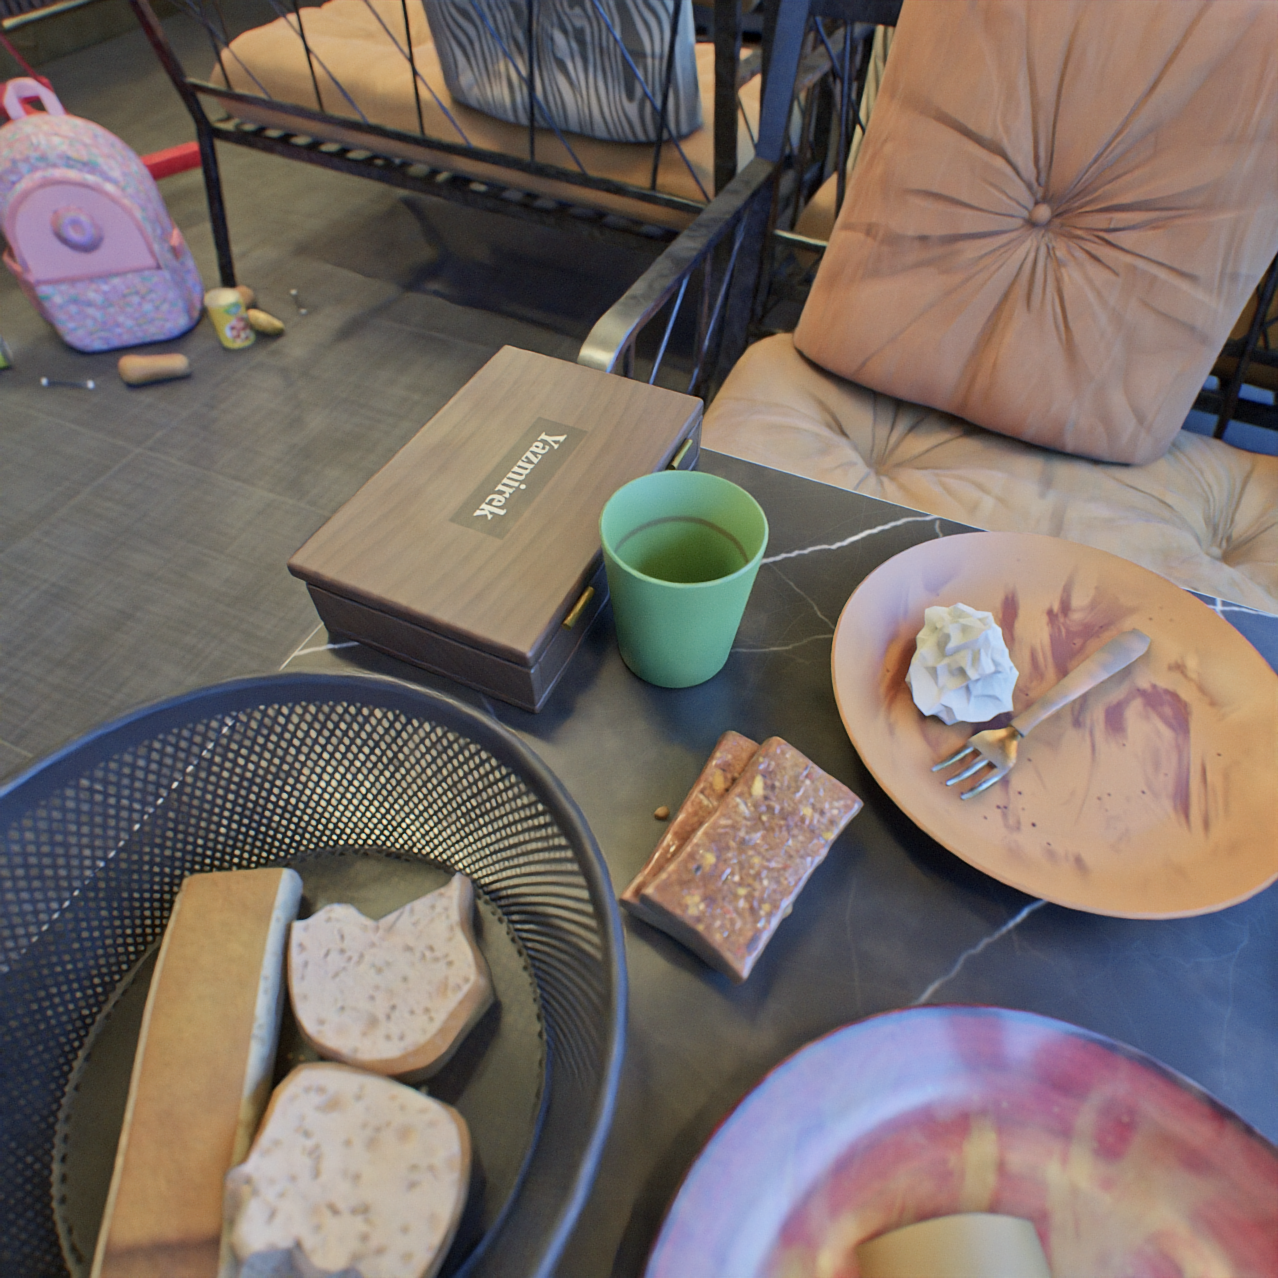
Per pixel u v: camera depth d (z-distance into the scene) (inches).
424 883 12.80
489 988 11.00
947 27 31.26
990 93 30.94
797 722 14.77
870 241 34.91
